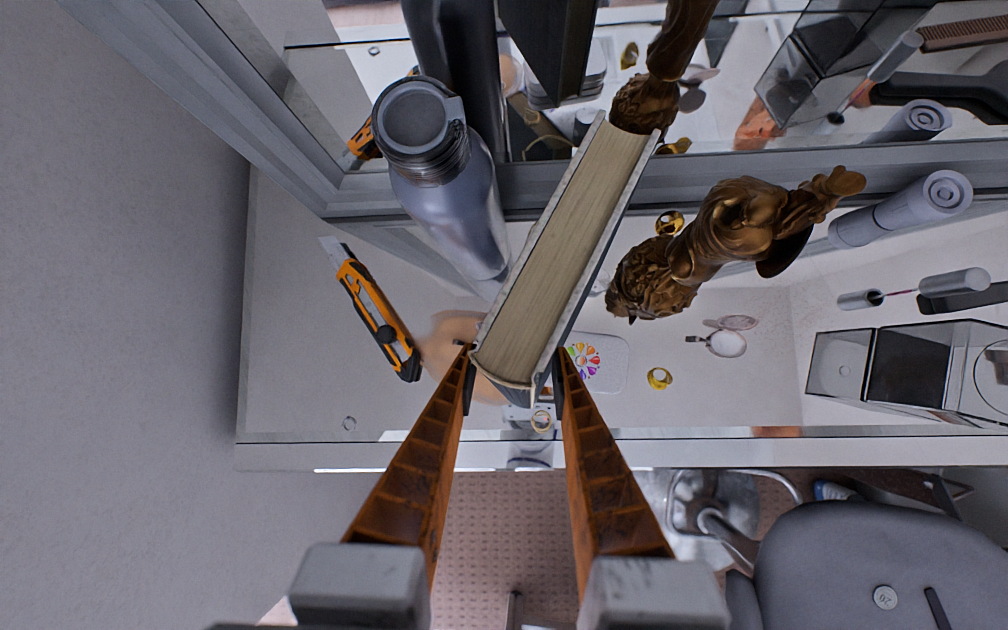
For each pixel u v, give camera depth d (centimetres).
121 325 32.3
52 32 28.1
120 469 31.9
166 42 21.1
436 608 113.5
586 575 9.0
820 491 106.7
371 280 40.3
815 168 33.9
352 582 7.4
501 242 32.5
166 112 36.9
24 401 26.0
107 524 30.8
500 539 114.5
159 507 35.1
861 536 50.2
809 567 50.1
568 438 12.6
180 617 36.8
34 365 26.6
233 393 44.1
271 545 49.6
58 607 27.5
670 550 8.5
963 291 31.4
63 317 28.3
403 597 7.2
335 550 7.9
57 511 27.6
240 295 45.6
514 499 115.5
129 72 33.5
